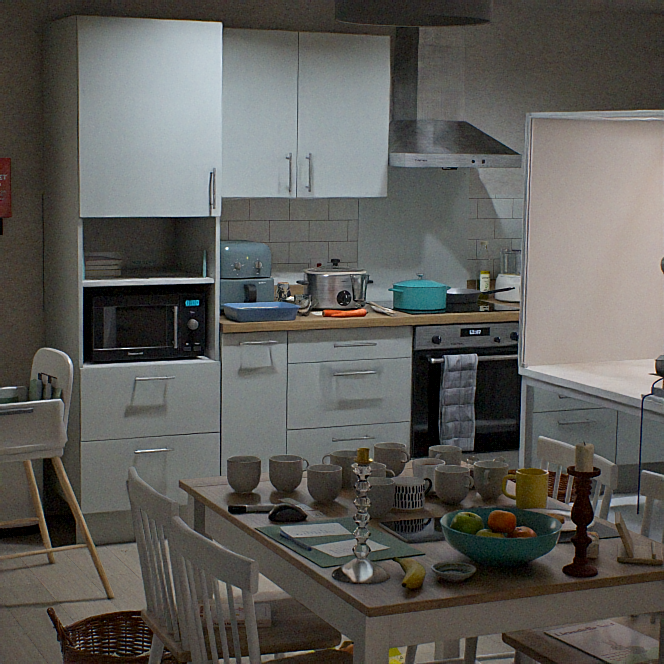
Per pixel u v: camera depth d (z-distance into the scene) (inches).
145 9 256.06
